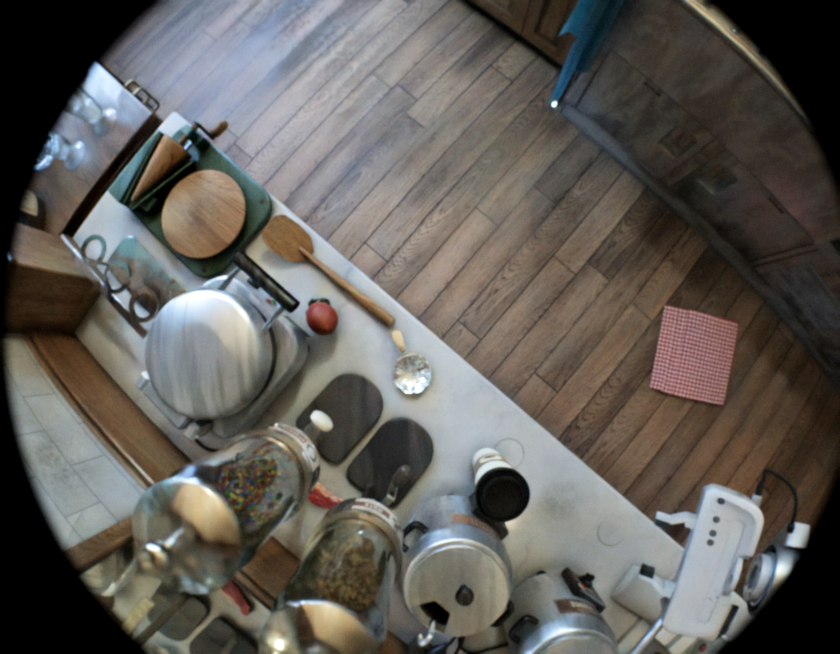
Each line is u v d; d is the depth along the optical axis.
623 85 1.303
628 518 0.700
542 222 1.658
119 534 0.449
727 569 0.391
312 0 1.708
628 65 1.214
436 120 1.678
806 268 1.301
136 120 0.734
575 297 1.643
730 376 1.629
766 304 1.644
